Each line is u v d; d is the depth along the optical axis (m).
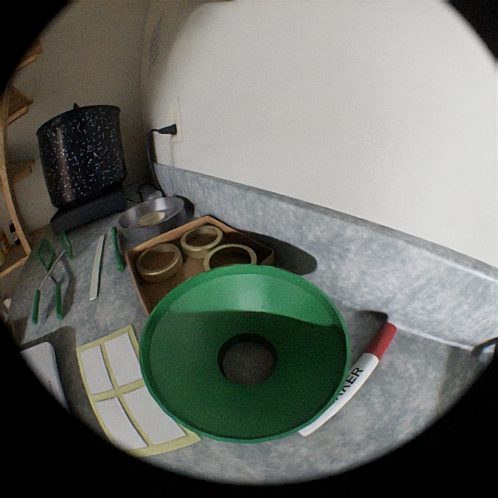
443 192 0.081
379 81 0.089
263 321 0.125
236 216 0.264
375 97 0.098
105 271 0.202
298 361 0.086
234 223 0.275
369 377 0.076
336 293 0.169
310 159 0.165
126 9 0.273
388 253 0.115
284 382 0.073
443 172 0.077
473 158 0.051
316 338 0.092
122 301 0.158
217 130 0.260
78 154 0.262
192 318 0.112
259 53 0.152
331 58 0.106
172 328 0.096
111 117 0.340
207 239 0.292
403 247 0.103
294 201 0.187
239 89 0.196
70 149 0.239
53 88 0.237
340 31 0.086
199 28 0.197
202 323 0.114
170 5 0.229
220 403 0.055
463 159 0.059
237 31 0.154
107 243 0.275
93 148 0.299
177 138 0.381
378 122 0.105
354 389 0.063
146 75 0.503
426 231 0.099
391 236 0.113
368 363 0.080
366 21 0.064
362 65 0.092
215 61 0.205
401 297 0.110
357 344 0.112
